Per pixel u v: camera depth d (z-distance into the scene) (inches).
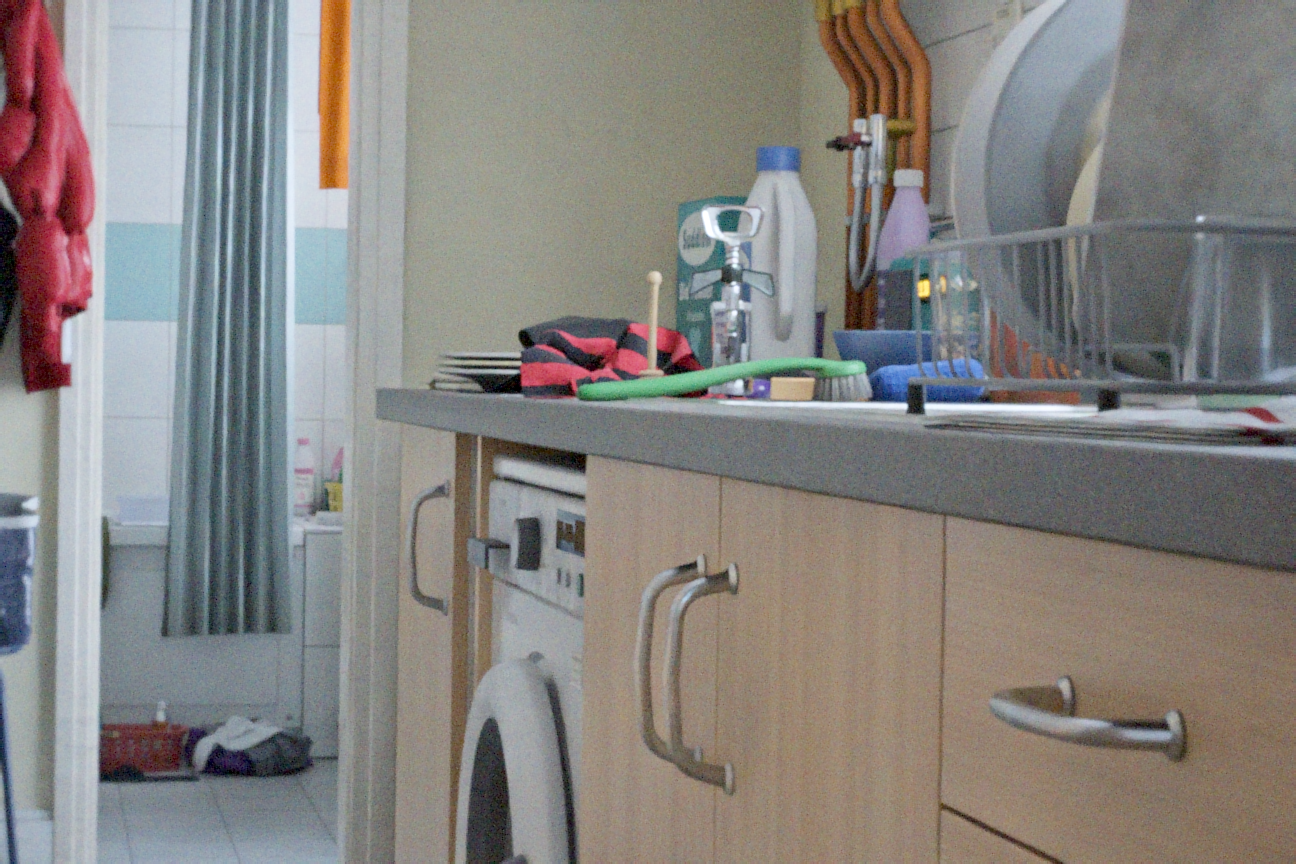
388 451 158.84
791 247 125.65
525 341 118.46
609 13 161.31
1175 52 66.28
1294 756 41.85
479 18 159.94
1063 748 51.30
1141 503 44.28
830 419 66.41
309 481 306.24
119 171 305.20
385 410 142.51
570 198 161.13
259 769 270.50
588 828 95.50
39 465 215.85
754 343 127.11
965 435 52.86
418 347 159.73
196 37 277.82
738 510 75.50
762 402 95.25
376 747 159.09
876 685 62.83
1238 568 43.90
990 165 73.40
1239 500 40.65
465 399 115.49
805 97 162.36
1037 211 73.65
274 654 282.69
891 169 140.92
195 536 279.49
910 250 76.29
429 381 144.54
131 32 305.10
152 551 280.38
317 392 309.67
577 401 96.86
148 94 305.58
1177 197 67.83
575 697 101.54
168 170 306.16
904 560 60.91
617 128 161.54
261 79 279.14
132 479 306.21
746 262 127.51
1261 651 43.03
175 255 306.51
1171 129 67.07
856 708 64.34
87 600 216.33
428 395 126.63
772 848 71.53
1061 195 73.41
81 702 216.42
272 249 280.15
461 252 160.05
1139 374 75.17
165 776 268.59
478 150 160.10
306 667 283.21
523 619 112.71
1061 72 73.13
